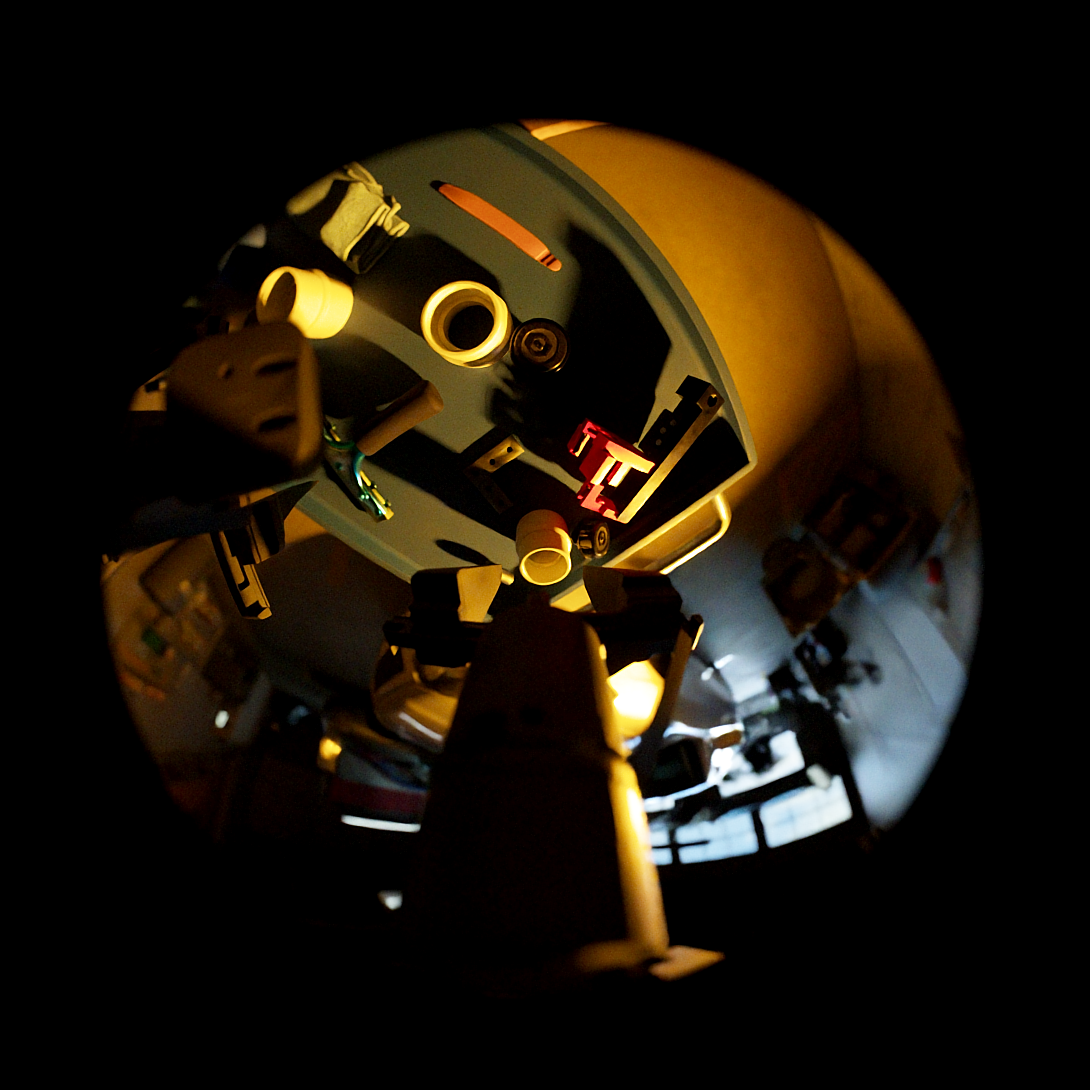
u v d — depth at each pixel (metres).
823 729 3.470
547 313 0.135
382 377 0.154
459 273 0.106
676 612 0.110
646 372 0.167
